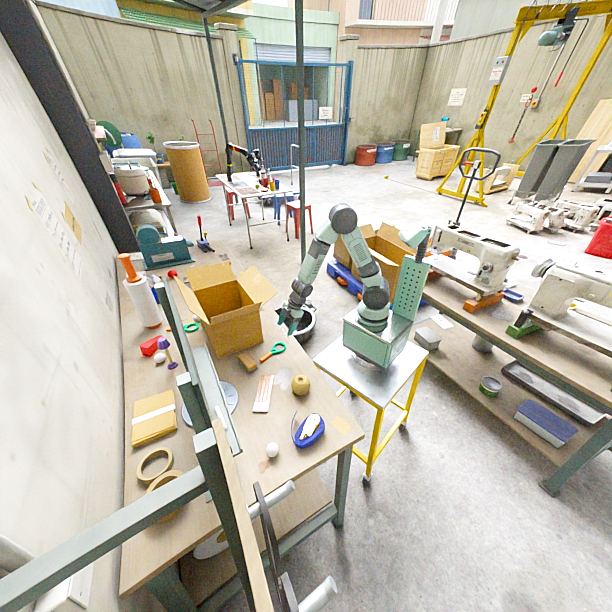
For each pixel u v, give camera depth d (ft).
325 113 25.039
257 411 3.705
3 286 2.259
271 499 1.736
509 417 5.881
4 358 1.984
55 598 1.752
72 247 4.150
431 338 7.208
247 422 3.609
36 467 1.965
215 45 20.150
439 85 27.002
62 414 2.410
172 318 3.381
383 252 10.118
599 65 19.281
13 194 3.075
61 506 2.112
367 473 5.229
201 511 2.911
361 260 3.809
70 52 17.757
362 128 27.724
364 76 25.588
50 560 1.381
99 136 10.113
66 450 2.326
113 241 7.964
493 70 15.789
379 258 8.399
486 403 6.108
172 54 19.428
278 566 1.868
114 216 7.694
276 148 24.526
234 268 6.762
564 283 4.632
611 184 18.309
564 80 20.495
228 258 7.163
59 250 3.633
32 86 6.225
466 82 25.123
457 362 6.978
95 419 2.963
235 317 4.209
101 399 3.260
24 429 1.953
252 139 23.374
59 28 17.302
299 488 4.788
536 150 16.550
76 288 3.687
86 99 18.718
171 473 3.029
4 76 4.707
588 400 4.541
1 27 5.841
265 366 4.329
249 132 23.007
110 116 19.437
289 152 25.222
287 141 24.669
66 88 6.394
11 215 2.837
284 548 4.291
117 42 18.280
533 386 6.472
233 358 4.463
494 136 24.198
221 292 5.023
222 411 3.142
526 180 17.242
